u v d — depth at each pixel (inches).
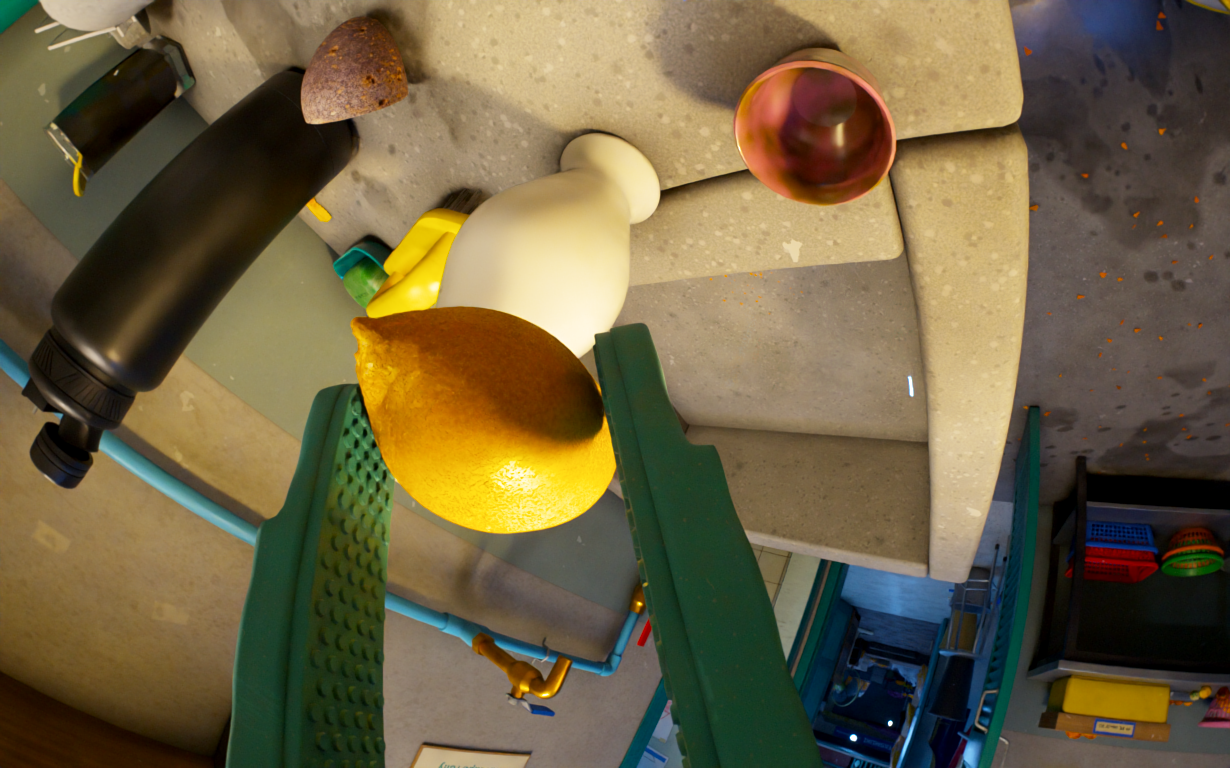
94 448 6.53
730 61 6.04
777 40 5.44
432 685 22.69
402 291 10.67
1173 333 27.50
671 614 2.16
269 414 16.89
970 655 71.72
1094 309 32.13
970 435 10.68
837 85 5.47
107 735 8.61
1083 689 33.82
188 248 7.43
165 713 11.52
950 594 123.90
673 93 6.94
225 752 13.13
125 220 6.39
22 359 8.04
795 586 76.04
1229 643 27.36
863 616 210.54
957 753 70.06
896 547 22.50
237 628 15.06
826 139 6.16
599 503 33.01
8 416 7.96
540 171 9.79
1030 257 32.71
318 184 10.51
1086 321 33.65
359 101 7.12
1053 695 39.90
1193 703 27.22
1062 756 37.19
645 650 38.13
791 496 28.20
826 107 5.84
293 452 17.82
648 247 10.54
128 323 6.50
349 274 16.54
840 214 7.53
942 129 5.38
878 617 199.10
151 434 12.91
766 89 5.69
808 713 168.63
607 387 3.21
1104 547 42.34
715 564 2.29
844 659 199.04
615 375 3.28
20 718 5.27
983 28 3.87
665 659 2.04
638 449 2.85
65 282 5.60
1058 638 48.34
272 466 17.04
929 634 194.89
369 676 2.55
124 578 11.41
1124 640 40.77
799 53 4.82
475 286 6.29
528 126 8.76
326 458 2.95
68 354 5.61
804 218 7.98
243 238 8.74
